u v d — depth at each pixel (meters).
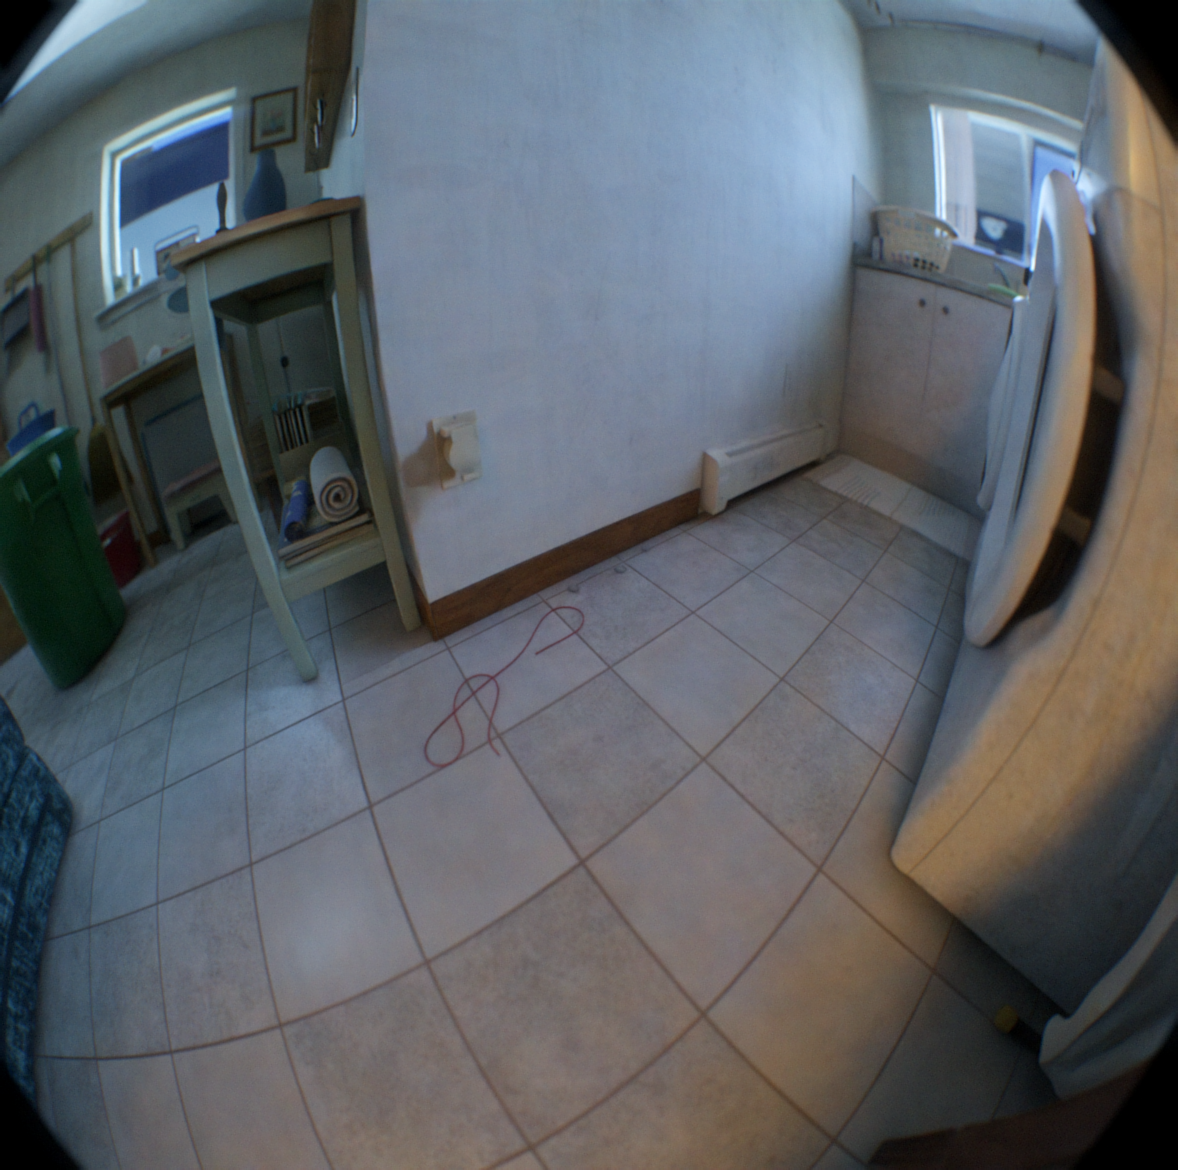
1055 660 0.202
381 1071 0.272
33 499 0.445
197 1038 0.204
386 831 0.538
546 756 0.653
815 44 0.699
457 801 0.587
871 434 1.645
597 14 0.439
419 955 0.401
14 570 0.396
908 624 0.832
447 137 0.471
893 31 0.617
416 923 0.435
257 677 0.779
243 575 1.143
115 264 0.774
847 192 1.158
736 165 0.815
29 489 0.419
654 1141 0.224
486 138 0.506
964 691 0.424
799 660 0.784
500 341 0.709
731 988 0.359
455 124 0.465
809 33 0.661
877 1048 0.240
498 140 0.519
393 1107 0.238
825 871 0.453
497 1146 0.220
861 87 0.928
